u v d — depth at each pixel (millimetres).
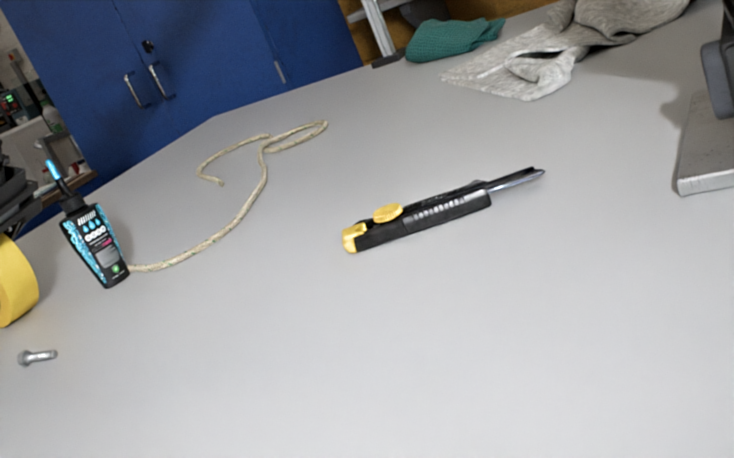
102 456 445
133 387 518
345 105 1171
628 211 465
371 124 975
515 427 323
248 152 1134
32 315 784
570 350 358
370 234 571
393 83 1181
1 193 716
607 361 339
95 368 578
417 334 430
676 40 771
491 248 495
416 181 686
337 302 513
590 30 903
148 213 1018
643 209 460
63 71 2266
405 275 509
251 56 1977
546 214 509
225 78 2044
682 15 854
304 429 386
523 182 579
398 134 871
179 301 642
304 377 436
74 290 808
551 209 513
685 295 362
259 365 473
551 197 532
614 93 692
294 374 444
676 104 602
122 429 467
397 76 1224
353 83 1335
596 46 881
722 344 319
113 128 2298
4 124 8159
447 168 684
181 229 867
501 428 326
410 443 342
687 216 431
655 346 336
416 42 1225
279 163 980
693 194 452
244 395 445
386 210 571
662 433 287
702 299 354
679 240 410
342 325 478
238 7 1921
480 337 400
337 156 890
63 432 496
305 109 1285
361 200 699
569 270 428
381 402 381
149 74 2144
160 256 797
